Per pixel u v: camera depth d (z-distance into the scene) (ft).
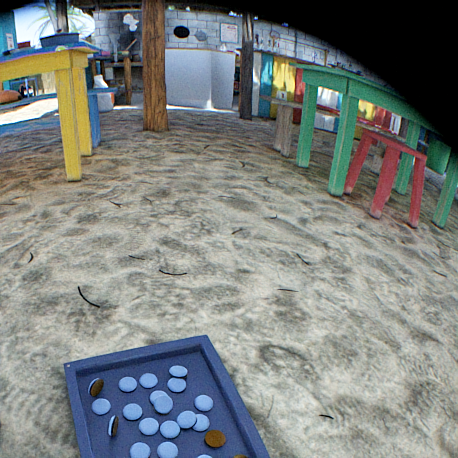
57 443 2.306
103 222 4.116
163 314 2.987
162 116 6.972
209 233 3.868
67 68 3.476
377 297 3.185
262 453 2.090
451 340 2.800
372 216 4.544
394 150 3.537
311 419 2.324
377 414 2.321
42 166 5.995
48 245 3.834
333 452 2.166
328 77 3.530
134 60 15.401
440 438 2.150
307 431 2.271
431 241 4.337
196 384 2.527
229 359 2.666
